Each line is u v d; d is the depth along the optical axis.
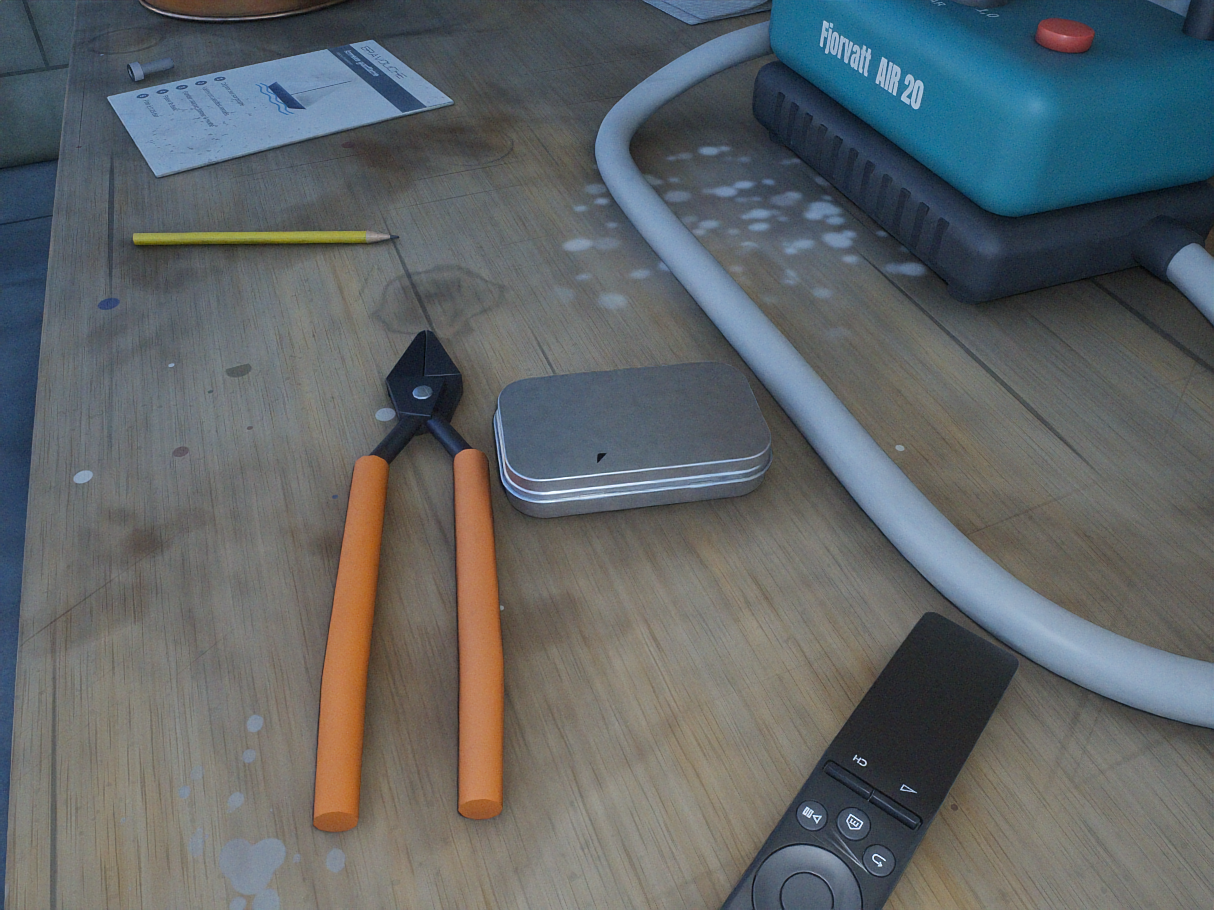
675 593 0.356
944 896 0.274
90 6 0.834
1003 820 0.291
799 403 0.411
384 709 0.317
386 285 0.504
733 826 0.289
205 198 0.572
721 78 0.721
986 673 0.314
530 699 0.321
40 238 2.179
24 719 0.310
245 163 0.606
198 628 0.340
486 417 0.427
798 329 0.481
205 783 0.296
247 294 0.496
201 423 0.421
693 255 0.491
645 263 0.524
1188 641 0.342
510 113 0.667
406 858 0.280
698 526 0.381
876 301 0.501
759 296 0.502
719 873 0.278
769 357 0.432
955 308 0.498
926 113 0.477
